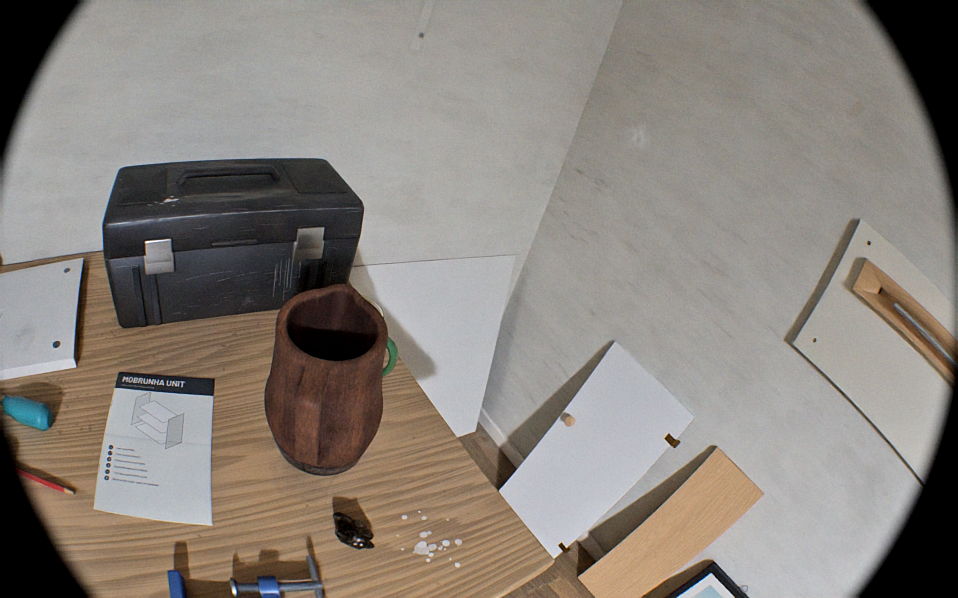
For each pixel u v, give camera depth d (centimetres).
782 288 77.5
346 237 64.7
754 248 82.1
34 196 45.8
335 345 48.1
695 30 82.6
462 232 116.4
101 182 55.5
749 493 82.0
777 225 76.9
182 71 55.1
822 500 67.2
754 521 81.6
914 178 47.9
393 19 71.9
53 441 30.6
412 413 57.5
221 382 50.3
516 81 96.5
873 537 53.2
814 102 64.1
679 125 92.3
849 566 56.7
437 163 99.0
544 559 43.7
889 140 51.3
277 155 76.1
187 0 47.5
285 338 37.1
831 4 52.3
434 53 81.3
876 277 56.3
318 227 60.4
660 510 99.1
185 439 41.1
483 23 82.3
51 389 35.4
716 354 91.7
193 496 35.9
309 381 34.4
